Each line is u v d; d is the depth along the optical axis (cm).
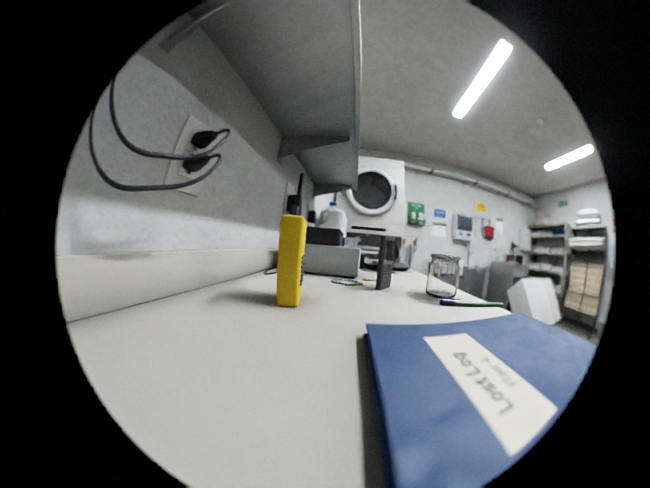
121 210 7.7
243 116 25.5
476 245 228.3
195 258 20.1
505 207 217.7
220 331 12.0
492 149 146.9
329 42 13.2
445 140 173.8
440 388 6.0
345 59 17.1
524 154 113.7
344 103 29.8
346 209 167.0
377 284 34.2
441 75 75.9
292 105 30.6
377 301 26.6
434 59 61.0
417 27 33.9
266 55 14.7
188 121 13.4
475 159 189.5
